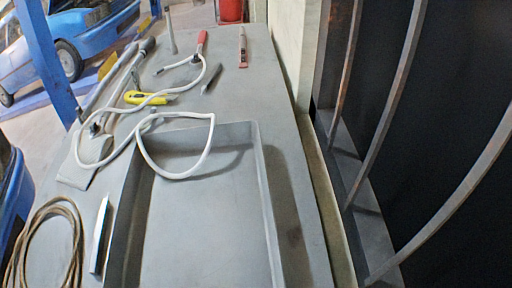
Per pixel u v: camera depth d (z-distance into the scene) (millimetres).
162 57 616
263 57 574
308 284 216
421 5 113
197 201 289
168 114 409
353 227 275
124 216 248
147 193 296
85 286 193
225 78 506
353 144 364
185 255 238
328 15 316
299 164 333
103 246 236
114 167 333
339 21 318
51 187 293
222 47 630
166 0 4713
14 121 2010
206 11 4013
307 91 457
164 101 441
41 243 215
